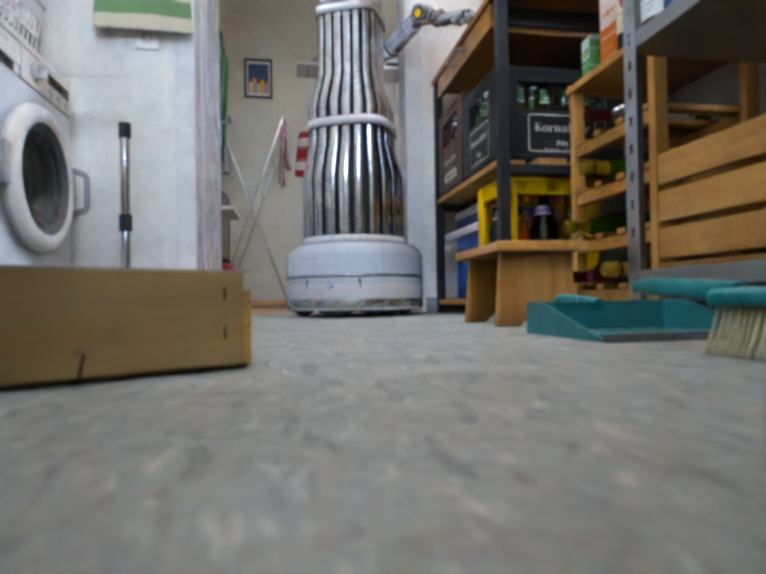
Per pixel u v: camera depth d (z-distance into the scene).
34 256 1.728
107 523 0.145
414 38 2.287
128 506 0.156
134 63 2.112
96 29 2.091
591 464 0.188
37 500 0.162
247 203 4.272
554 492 0.162
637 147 0.994
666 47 0.999
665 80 1.155
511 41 1.709
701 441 0.216
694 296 0.554
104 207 2.087
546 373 0.412
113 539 0.135
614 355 0.528
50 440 0.234
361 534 0.135
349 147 1.821
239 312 0.471
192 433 0.242
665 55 1.033
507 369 0.439
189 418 0.273
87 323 0.396
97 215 2.082
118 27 2.054
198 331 0.447
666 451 0.203
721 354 0.522
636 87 0.995
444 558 0.122
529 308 0.863
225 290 0.463
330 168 1.812
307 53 4.365
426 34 2.305
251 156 4.282
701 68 1.332
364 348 0.646
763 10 0.874
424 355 0.556
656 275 0.950
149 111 2.118
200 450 0.214
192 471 0.188
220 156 3.123
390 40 2.199
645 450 0.204
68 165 1.892
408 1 2.285
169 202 2.126
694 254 0.890
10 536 0.137
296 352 0.610
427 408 0.289
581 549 0.125
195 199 2.134
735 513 0.145
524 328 1.000
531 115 1.600
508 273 1.069
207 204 2.422
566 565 0.118
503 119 1.539
